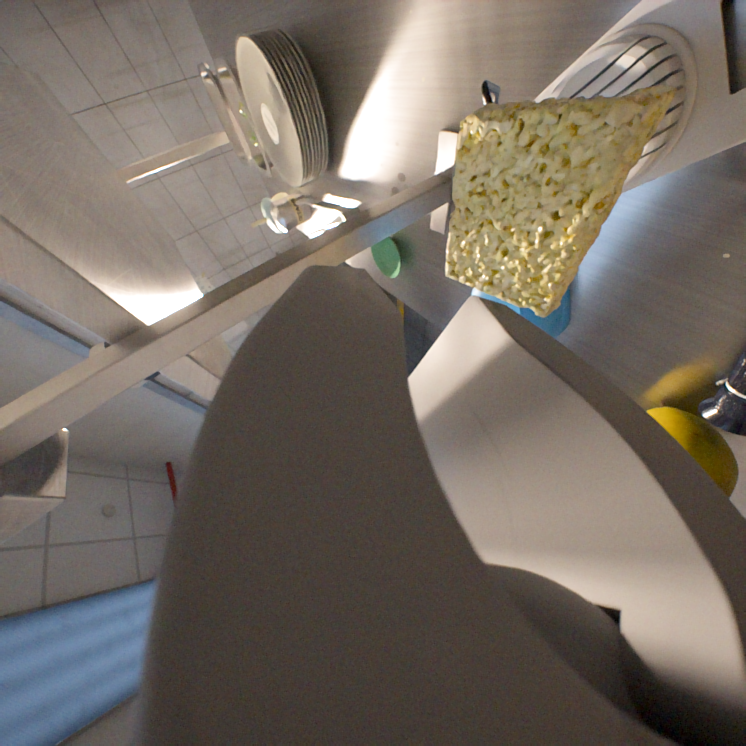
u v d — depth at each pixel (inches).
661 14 4.08
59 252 5.29
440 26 7.18
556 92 5.29
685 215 5.62
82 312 5.93
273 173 25.01
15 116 7.63
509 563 1.97
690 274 6.12
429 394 3.42
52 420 6.17
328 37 10.45
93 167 13.40
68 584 53.96
